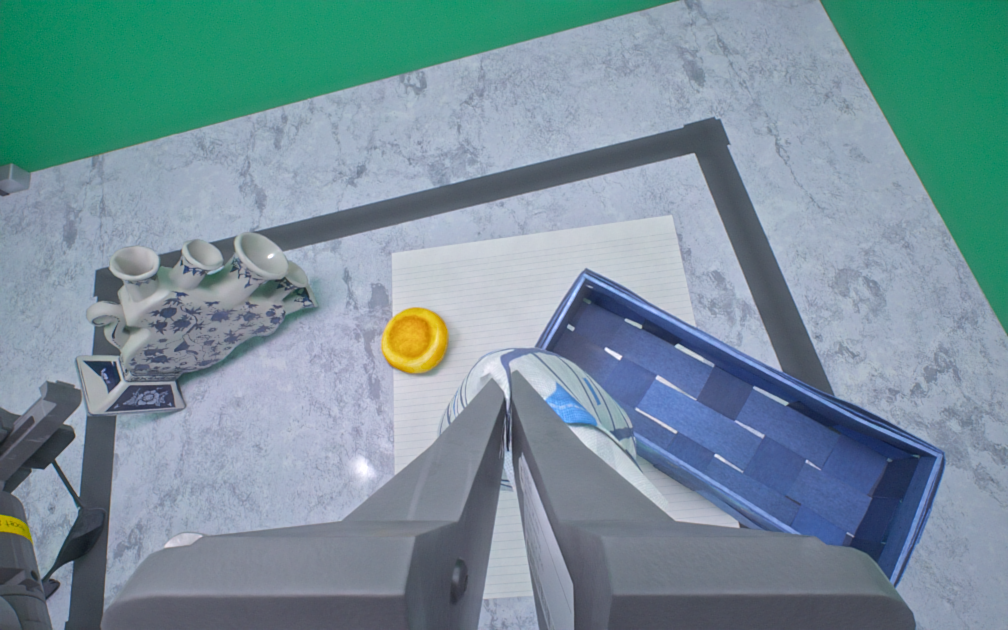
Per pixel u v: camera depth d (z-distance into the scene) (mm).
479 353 548
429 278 583
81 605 519
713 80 617
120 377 507
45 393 252
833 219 544
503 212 598
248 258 487
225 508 531
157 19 548
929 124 516
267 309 519
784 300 523
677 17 654
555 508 72
